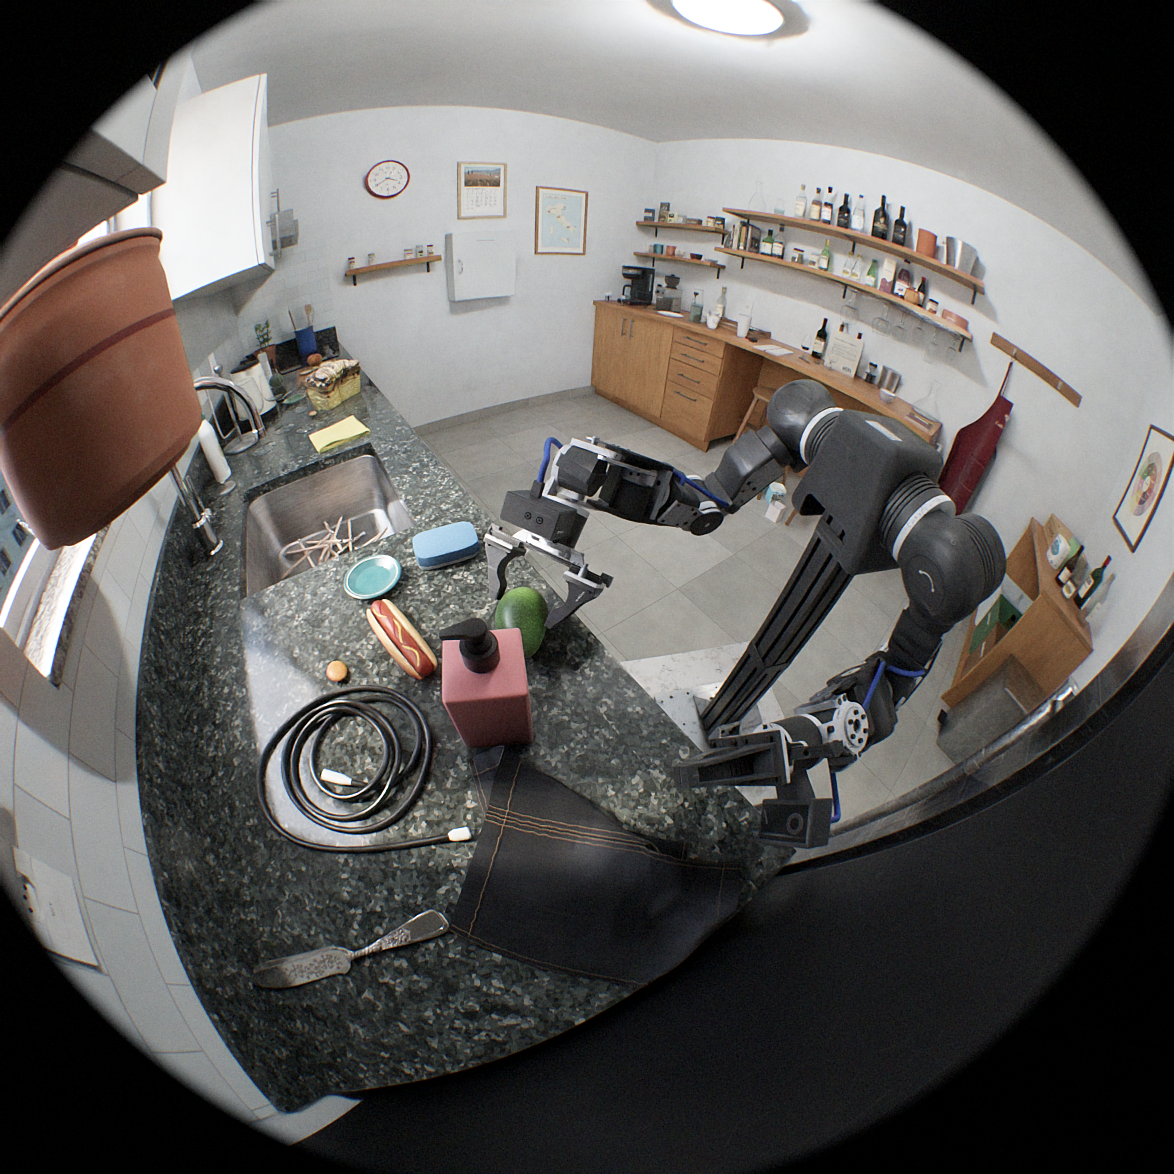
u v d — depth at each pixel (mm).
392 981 215
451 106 1258
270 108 570
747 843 339
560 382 3331
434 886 304
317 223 1467
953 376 1423
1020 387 1045
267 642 498
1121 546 486
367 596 557
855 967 102
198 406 249
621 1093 83
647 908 290
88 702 194
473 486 2399
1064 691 117
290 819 327
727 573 1931
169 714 346
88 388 112
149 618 385
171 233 403
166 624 430
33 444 82
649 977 231
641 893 300
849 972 101
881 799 1060
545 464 414
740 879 310
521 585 606
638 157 2095
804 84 548
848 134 854
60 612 189
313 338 1843
